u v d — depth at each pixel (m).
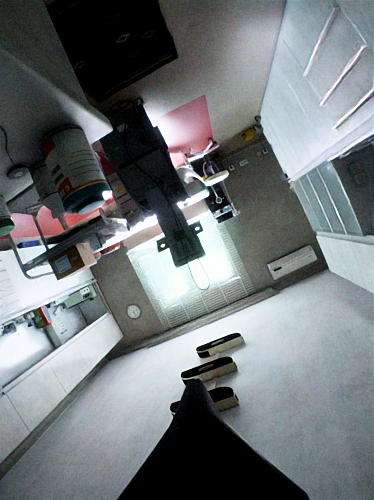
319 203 2.830
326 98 1.577
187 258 2.243
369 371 1.868
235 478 0.053
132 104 2.019
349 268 2.764
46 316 3.896
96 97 1.703
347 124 1.543
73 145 0.513
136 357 5.088
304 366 2.421
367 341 2.239
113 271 5.502
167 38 1.422
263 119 3.290
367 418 1.464
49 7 0.873
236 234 5.082
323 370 2.211
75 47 1.186
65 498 1.847
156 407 2.940
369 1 0.775
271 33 1.738
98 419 3.182
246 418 2.105
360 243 2.214
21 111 0.404
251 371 2.814
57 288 4.337
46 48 0.481
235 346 3.601
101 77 1.527
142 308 5.494
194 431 0.078
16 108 0.390
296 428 1.727
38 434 3.239
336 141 1.805
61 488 2.002
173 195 2.221
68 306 5.135
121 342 5.645
